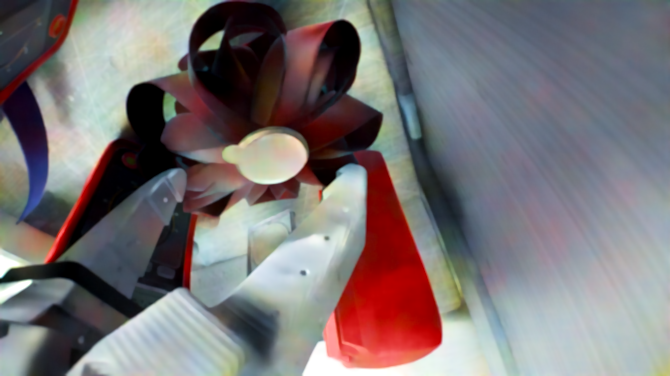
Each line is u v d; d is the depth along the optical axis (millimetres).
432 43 84
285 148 106
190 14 110
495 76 53
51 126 137
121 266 68
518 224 68
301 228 63
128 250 70
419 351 111
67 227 106
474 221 117
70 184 176
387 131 184
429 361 233
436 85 100
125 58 119
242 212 233
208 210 141
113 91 131
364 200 72
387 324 110
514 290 86
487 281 125
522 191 59
